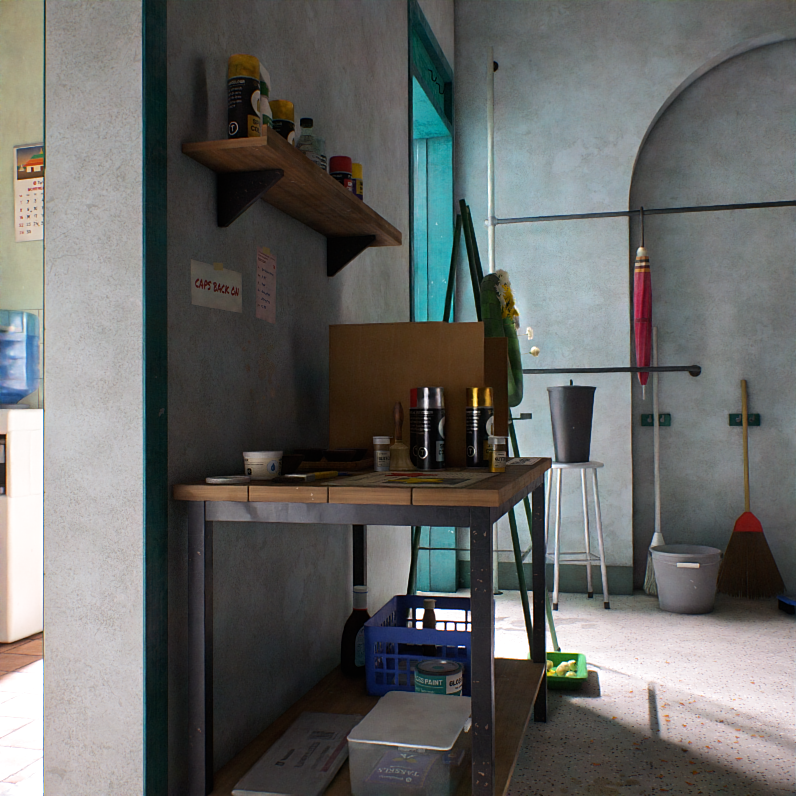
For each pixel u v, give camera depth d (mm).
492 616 1545
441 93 4220
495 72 4491
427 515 1560
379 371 2219
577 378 4360
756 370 4301
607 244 4335
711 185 4368
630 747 2337
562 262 4389
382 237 2552
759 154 4314
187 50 1749
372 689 2240
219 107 1885
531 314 4423
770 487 4275
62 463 1610
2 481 3542
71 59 1620
